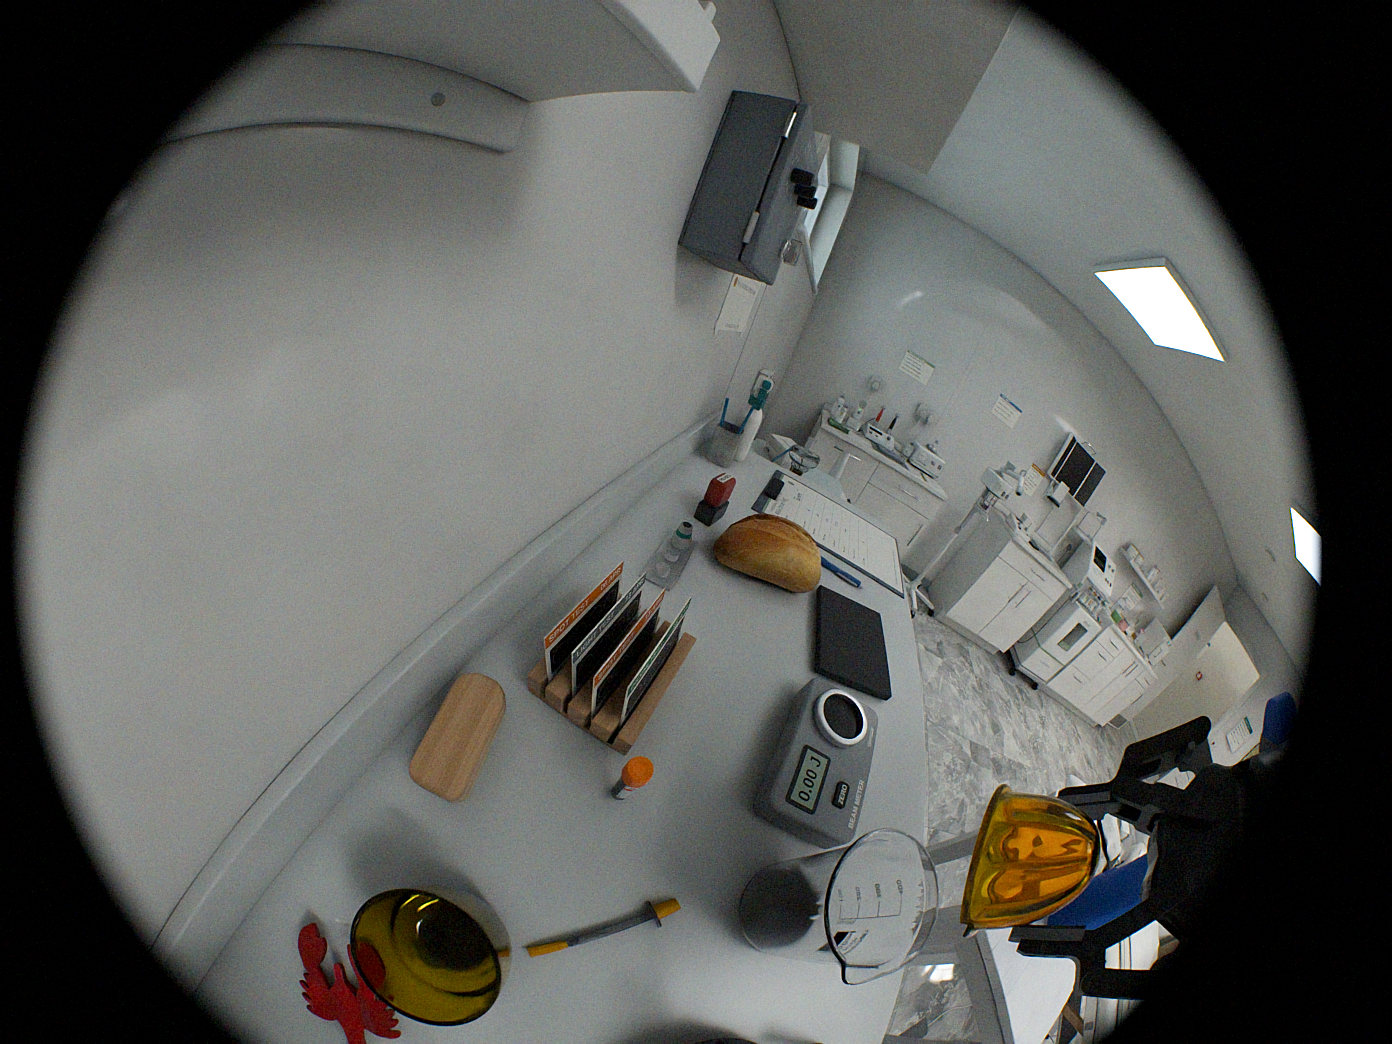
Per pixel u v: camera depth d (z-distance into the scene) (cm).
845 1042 8.1
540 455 27.7
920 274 146.2
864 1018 9.8
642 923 16.7
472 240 11.7
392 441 14.3
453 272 12.0
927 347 168.9
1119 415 109.4
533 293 17.4
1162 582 120.0
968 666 189.9
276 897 7.2
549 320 20.1
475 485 22.1
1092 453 135.0
